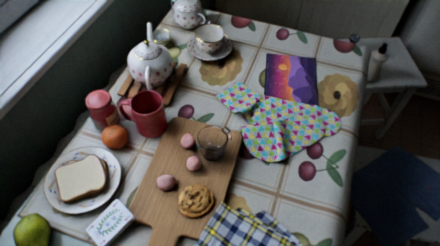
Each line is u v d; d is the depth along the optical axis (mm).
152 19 1450
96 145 886
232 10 2074
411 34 1706
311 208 788
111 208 751
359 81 1033
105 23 1141
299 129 917
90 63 1124
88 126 922
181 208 760
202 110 961
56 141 1071
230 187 819
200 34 1099
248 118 934
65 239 741
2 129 856
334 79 1041
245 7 2028
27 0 997
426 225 1089
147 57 908
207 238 725
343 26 1902
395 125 1892
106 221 739
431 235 1073
